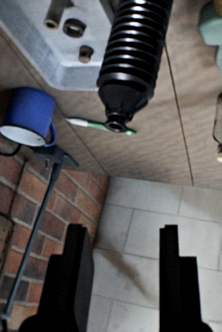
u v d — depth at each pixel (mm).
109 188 1856
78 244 147
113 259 1732
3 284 1085
